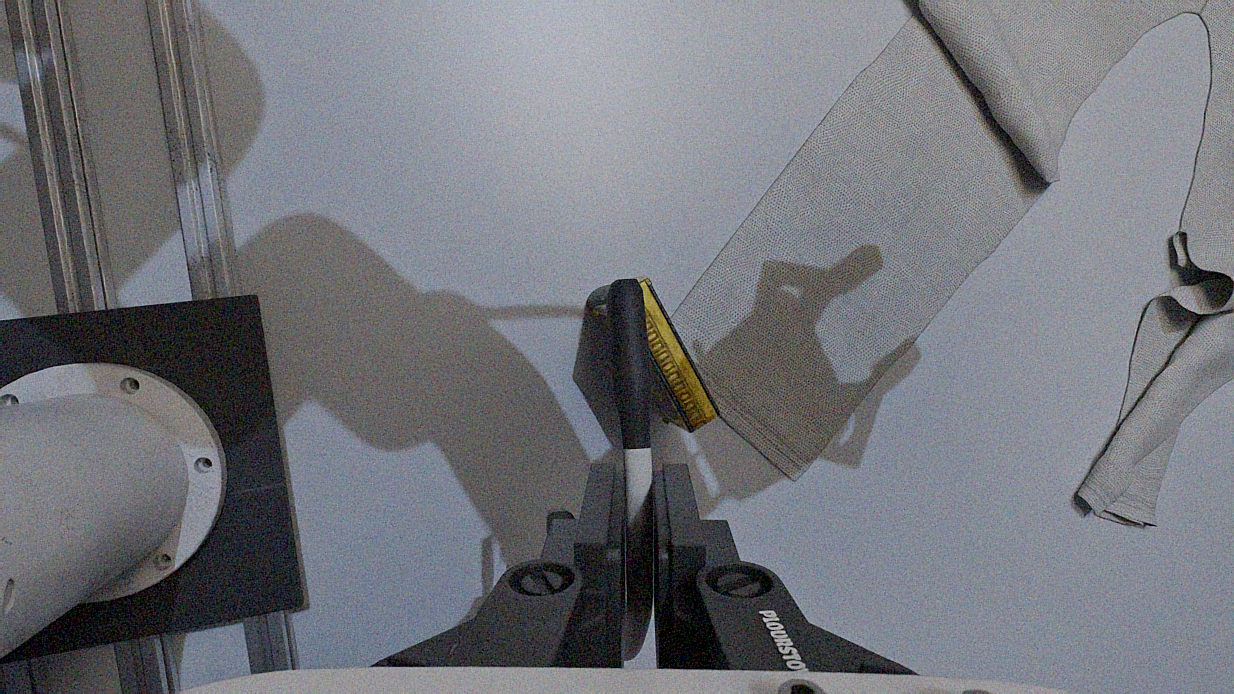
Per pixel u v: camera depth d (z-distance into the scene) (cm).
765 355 44.3
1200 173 51.3
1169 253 51.2
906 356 46.8
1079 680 51.0
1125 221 50.2
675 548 9.7
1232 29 51.3
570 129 41.3
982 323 48.0
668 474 12.6
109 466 28.0
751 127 43.8
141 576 34.0
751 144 43.8
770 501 45.1
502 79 40.3
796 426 45.0
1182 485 52.3
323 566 39.3
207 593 35.6
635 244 42.4
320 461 39.0
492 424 41.0
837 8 44.7
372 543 39.8
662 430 43.3
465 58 39.9
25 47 33.5
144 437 31.6
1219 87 51.3
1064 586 50.3
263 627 37.2
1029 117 45.3
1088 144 49.3
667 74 42.4
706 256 43.5
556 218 41.3
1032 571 49.7
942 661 48.4
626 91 41.9
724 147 43.4
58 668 36.6
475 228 40.4
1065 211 49.1
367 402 39.5
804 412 45.1
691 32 42.7
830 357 45.3
